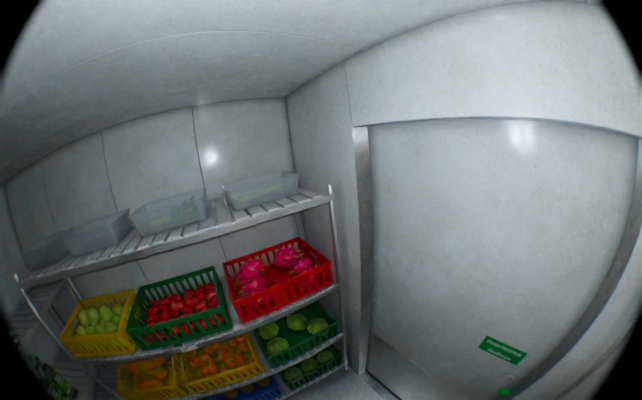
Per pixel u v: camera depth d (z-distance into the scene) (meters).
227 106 0.902
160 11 0.155
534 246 0.288
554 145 0.213
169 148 0.776
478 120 0.376
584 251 0.148
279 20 0.311
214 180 0.941
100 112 0.371
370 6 0.275
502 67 0.223
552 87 0.145
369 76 0.539
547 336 0.194
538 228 0.278
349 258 0.906
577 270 0.160
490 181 0.388
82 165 0.480
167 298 0.740
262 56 0.483
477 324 0.442
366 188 0.767
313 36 0.407
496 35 0.198
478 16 0.206
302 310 1.311
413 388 0.754
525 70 0.182
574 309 0.138
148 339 0.461
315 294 0.879
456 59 0.304
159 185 0.775
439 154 0.508
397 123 0.608
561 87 0.127
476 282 0.455
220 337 0.624
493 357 0.357
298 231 1.240
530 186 0.290
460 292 0.509
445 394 0.532
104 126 0.503
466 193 0.459
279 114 1.072
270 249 1.096
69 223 0.442
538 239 0.278
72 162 0.433
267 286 0.941
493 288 0.400
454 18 0.255
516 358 0.271
